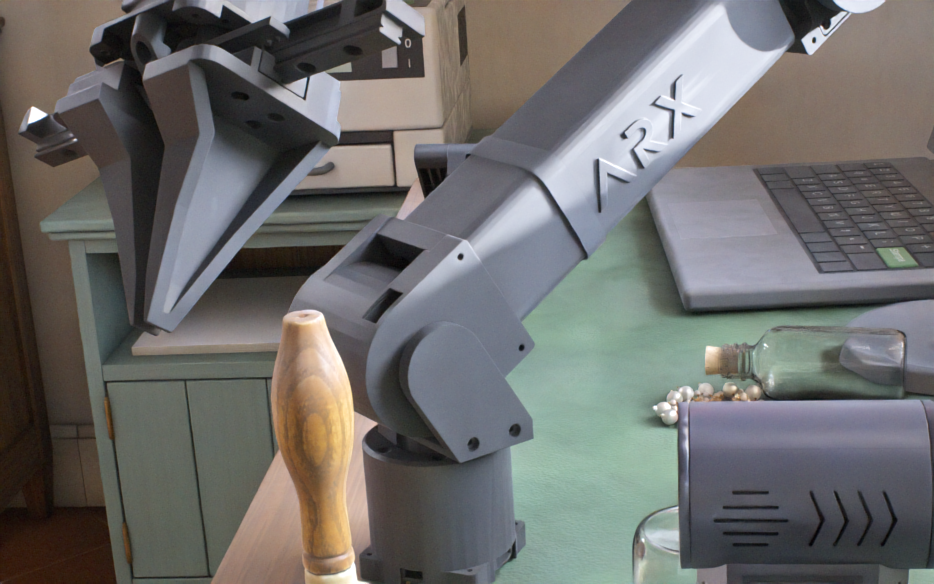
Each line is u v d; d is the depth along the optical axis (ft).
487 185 2.161
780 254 3.430
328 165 6.551
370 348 2.011
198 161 1.652
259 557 2.344
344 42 1.605
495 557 2.218
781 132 7.817
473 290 2.083
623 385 2.914
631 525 2.372
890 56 7.657
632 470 2.558
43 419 8.495
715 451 1.385
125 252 1.689
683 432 1.400
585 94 2.211
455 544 2.181
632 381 2.930
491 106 7.894
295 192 6.700
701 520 1.381
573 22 7.731
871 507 1.360
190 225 1.689
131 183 1.704
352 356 2.038
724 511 1.377
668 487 2.490
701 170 4.181
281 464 2.664
